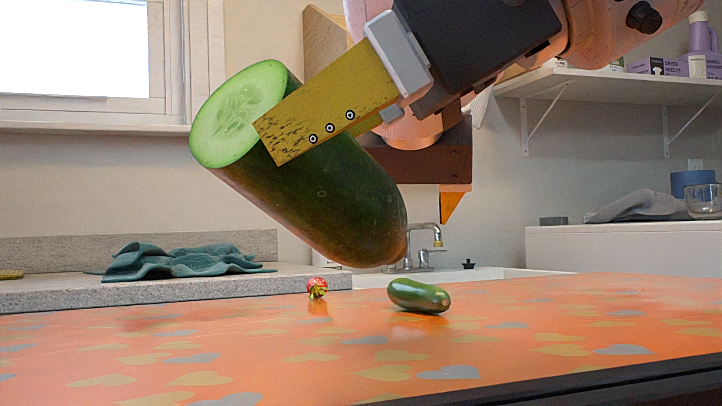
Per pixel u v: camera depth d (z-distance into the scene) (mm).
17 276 1297
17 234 1519
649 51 2287
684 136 2325
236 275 1176
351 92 226
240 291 1108
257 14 1766
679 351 476
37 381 452
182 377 448
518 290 968
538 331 588
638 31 264
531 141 2077
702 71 2117
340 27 1511
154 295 1055
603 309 722
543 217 2074
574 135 2142
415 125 507
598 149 2176
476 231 1982
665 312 681
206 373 458
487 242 1994
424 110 301
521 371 429
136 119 1686
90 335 663
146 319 778
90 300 1020
